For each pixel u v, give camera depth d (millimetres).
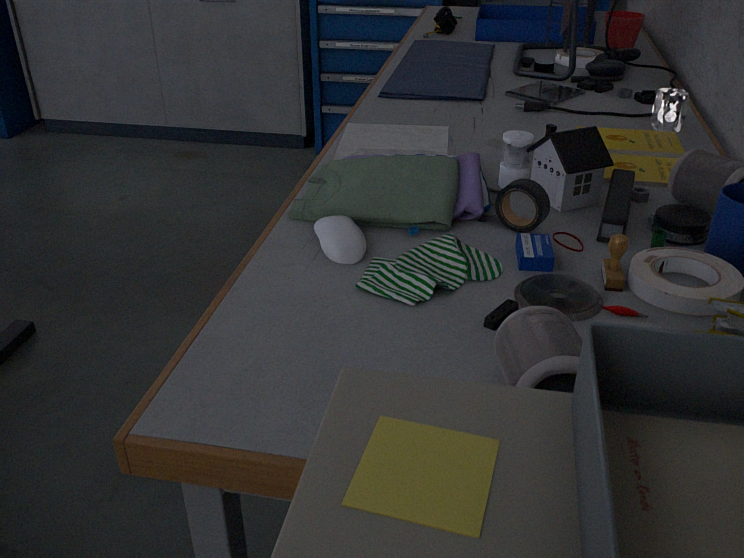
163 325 2181
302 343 812
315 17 3111
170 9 3263
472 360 783
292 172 3248
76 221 2814
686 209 1043
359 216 1054
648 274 895
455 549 364
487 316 835
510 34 2136
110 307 2270
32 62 3533
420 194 1085
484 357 787
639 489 385
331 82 3274
